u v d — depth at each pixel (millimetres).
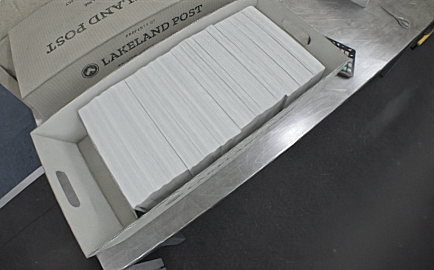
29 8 631
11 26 628
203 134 476
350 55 649
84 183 516
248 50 543
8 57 696
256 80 517
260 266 1199
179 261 1218
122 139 476
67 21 574
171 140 472
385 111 1485
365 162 1371
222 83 514
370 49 678
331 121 1469
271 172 1371
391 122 1457
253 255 1220
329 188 1327
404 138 1415
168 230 518
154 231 518
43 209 1318
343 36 696
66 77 541
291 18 582
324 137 1434
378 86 1554
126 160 460
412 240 1191
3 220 1288
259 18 579
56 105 582
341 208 1285
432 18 745
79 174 522
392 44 688
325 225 1258
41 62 529
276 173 1368
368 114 1480
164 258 1224
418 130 1431
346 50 656
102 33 549
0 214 1302
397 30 711
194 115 490
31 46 551
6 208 1317
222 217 1294
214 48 549
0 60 680
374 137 1424
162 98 505
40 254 1221
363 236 1224
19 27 587
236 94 502
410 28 717
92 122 491
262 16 583
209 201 538
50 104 566
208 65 531
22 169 1410
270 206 1306
